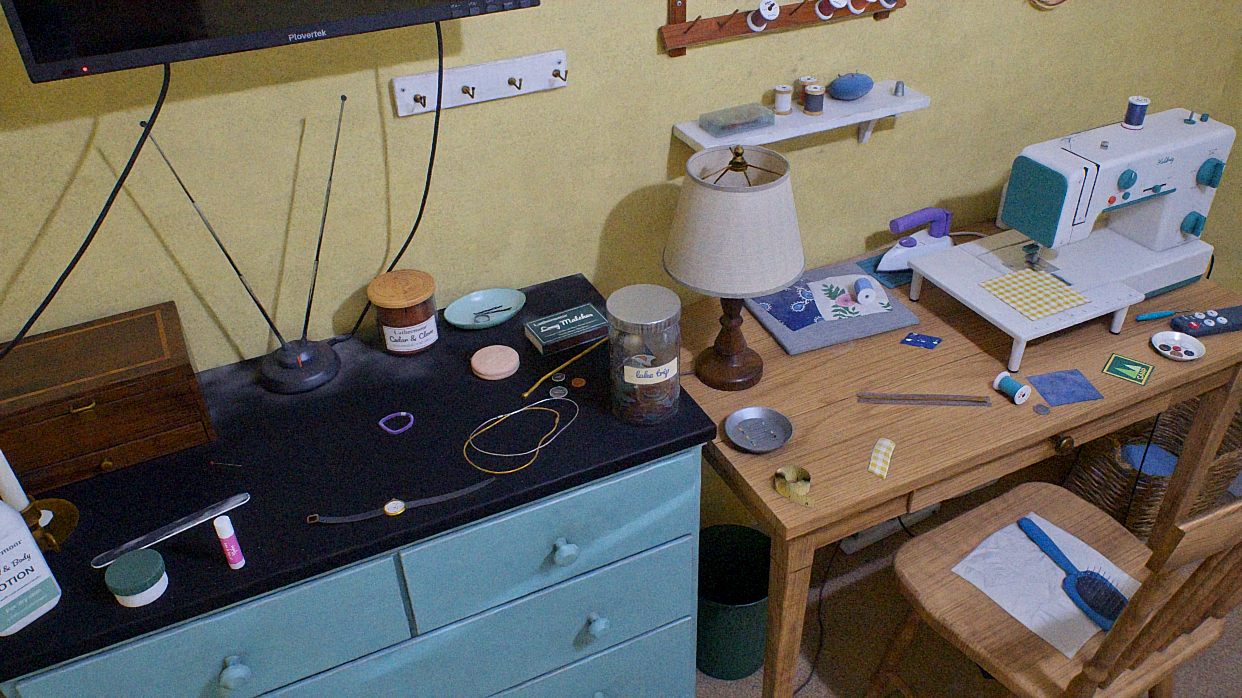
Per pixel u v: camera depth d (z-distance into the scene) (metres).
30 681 0.996
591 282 1.617
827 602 2.088
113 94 1.161
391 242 1.420
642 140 1.519
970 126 1.818
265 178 1.292
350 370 1.367
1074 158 1.494
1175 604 1.200
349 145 1.319
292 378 1.316
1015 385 1.451
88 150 1.180
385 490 1.161
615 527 1.267
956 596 1.524
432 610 1.197
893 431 1.412
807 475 1.316
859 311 1.657
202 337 1.368
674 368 1.208
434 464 1.198
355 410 1.291
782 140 1.640
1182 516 1.867
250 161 1.272
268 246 1.342
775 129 1.499
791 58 1.562
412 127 1.344
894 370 1.535
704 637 1.867
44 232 1.206
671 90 1.495
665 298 1.192
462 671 1.281
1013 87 1.815
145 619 1.012
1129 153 1.505
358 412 1.288
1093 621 1.471
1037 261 1.651
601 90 1.443
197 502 1.152
